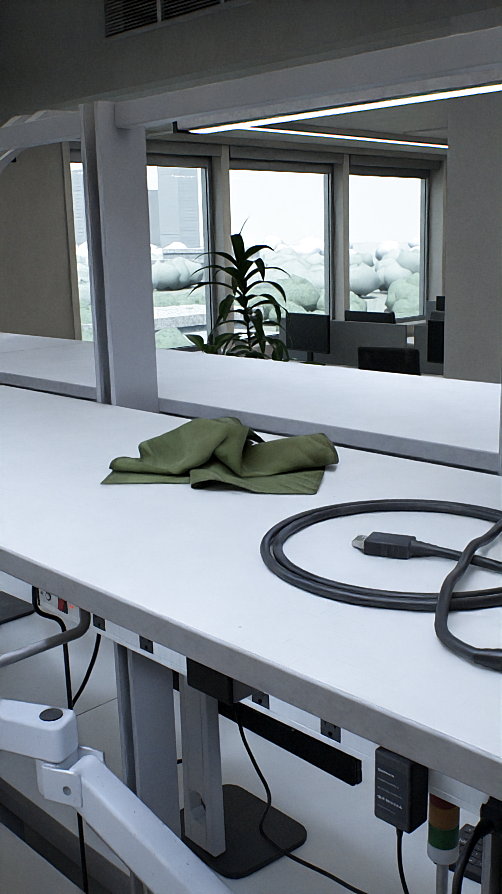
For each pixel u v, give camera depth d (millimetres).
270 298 5196
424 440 901
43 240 6841
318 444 791
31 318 6864
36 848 2363
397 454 982
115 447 906
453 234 3906
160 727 1274
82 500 723
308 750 1440
